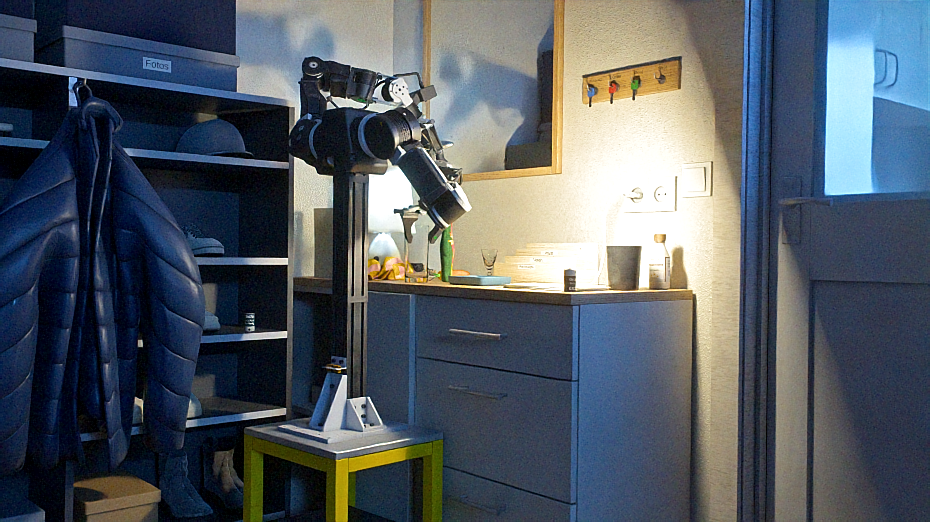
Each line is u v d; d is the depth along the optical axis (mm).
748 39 1965
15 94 2190
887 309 1825
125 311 1962
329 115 2058
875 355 1844
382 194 2617
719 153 2001
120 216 1909
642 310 1931
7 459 1795
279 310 2405
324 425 2009
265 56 2662
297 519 2106
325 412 2077
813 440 1945
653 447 1965
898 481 1810
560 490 1808
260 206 2488
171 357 1961
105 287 1901
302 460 1933
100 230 1923
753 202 1983
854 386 1877
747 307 1974
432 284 2170
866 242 1844
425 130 2301
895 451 1814
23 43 1948
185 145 2331
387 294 2234
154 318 1949
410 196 2681
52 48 2065
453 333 2001
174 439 2025
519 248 2513
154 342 1960
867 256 1843
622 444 1892
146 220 1912
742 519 1975
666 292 1988
